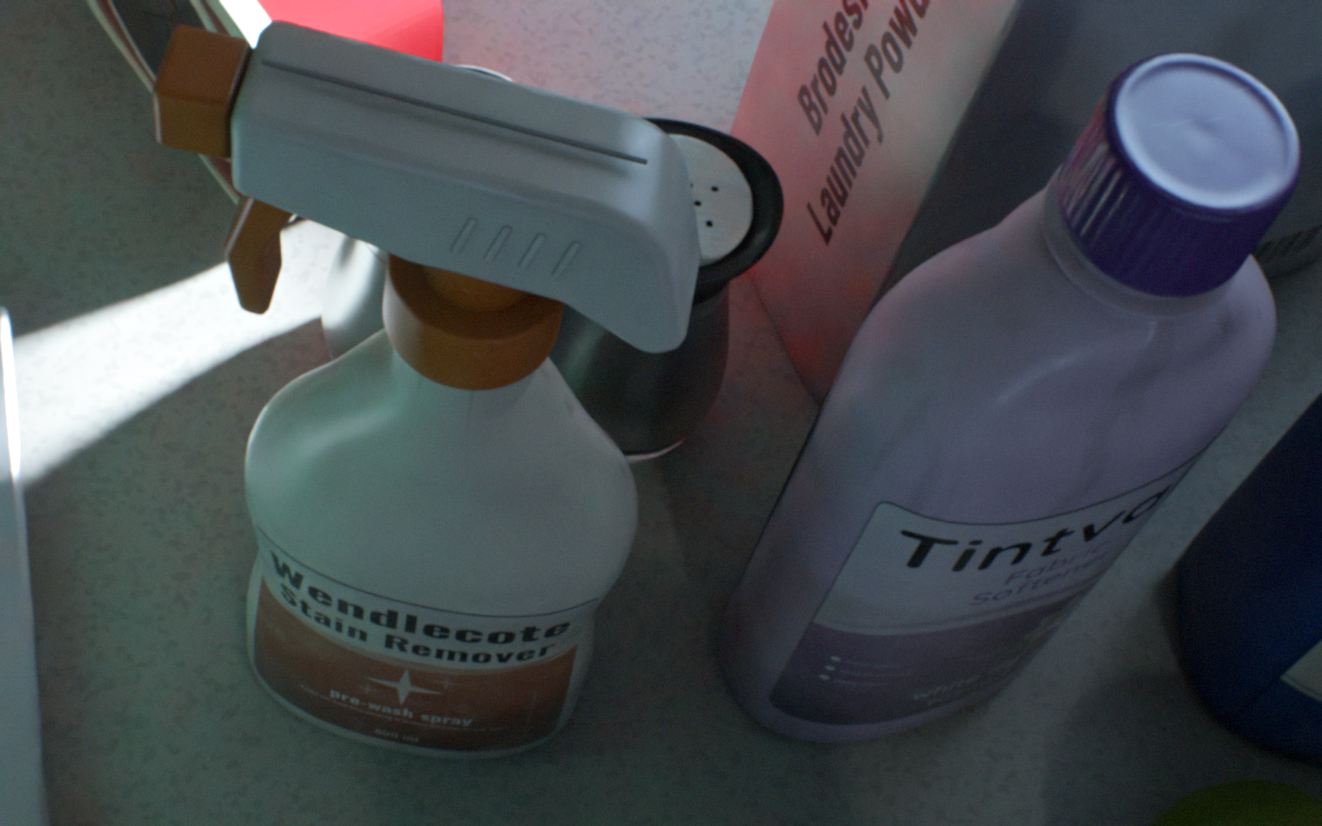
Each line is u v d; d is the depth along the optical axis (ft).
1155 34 1.638
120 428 1.937
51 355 1.960
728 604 1.899
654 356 1.822
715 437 2.030
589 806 1.837
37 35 2.126
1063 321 1.378
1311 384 2.170
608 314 1.254
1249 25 1.689
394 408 1.394
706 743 1.882
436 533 1.476
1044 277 1.383
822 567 1.620
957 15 1.599
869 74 1.753
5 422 1.871
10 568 1.807
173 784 1.789
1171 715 1.967
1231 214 1.263
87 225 2.032
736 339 2.087
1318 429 1.739
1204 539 1.961
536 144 1.183
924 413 1.424
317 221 1.219
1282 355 2.182
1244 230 1.277
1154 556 2.045
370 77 1.180
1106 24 1.594
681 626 1.931
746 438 2.035
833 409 1.517
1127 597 2.019
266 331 2.008
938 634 1.675
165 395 1.959
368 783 1.816
